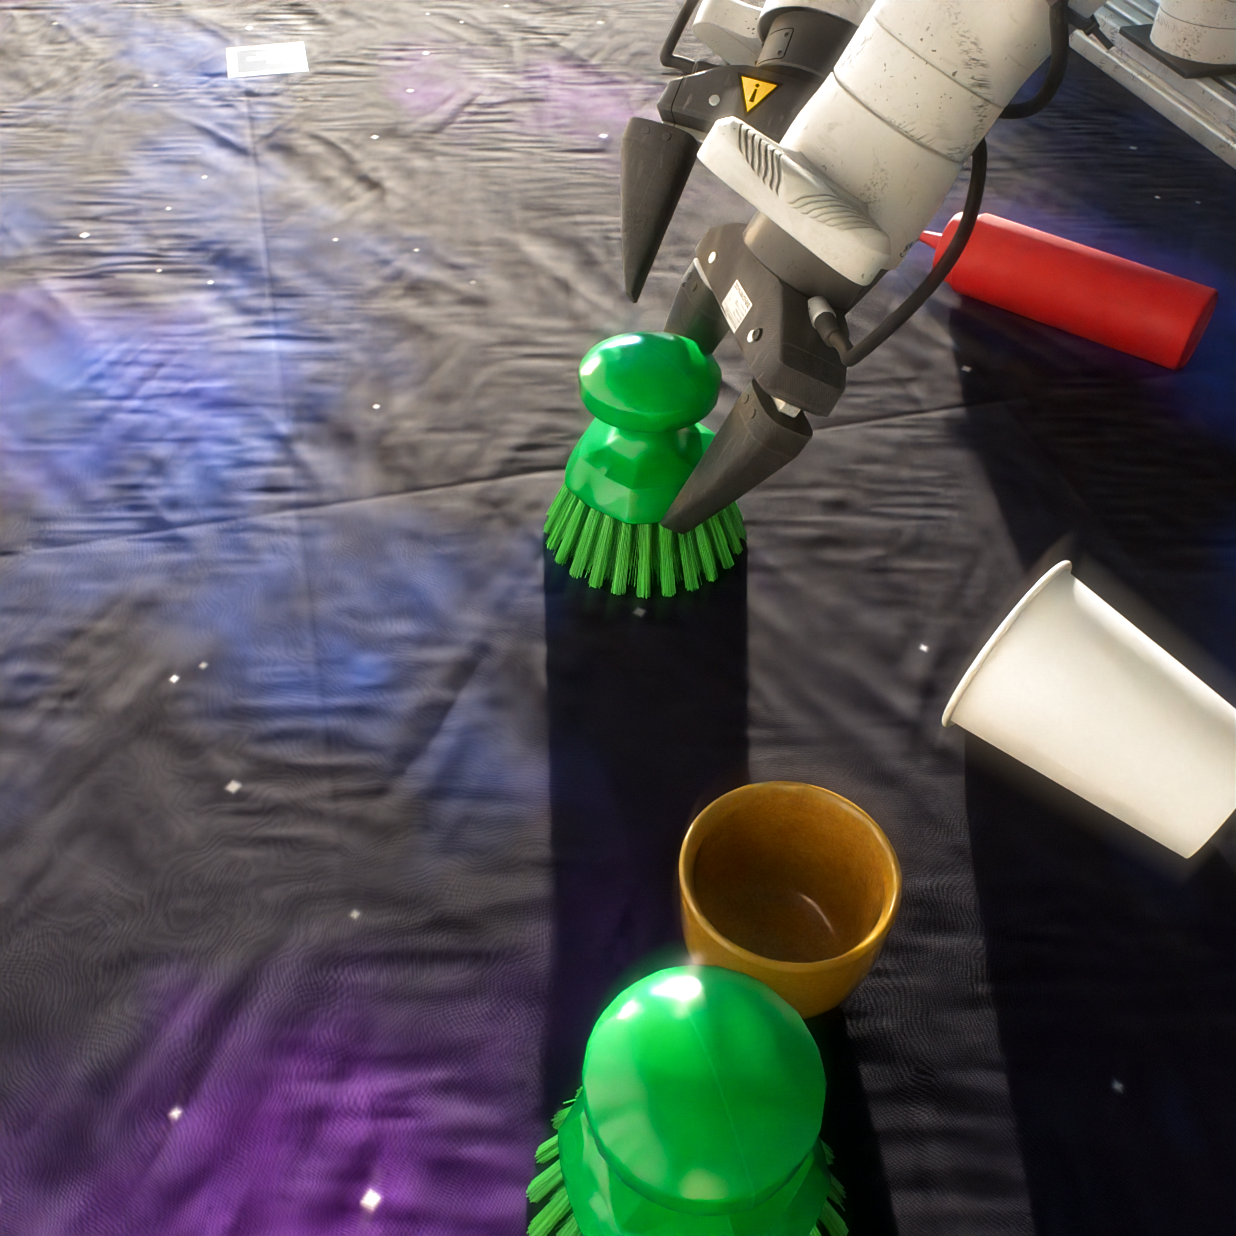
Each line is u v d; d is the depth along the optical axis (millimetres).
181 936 486
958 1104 442
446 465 697
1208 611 621
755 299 552
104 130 999
